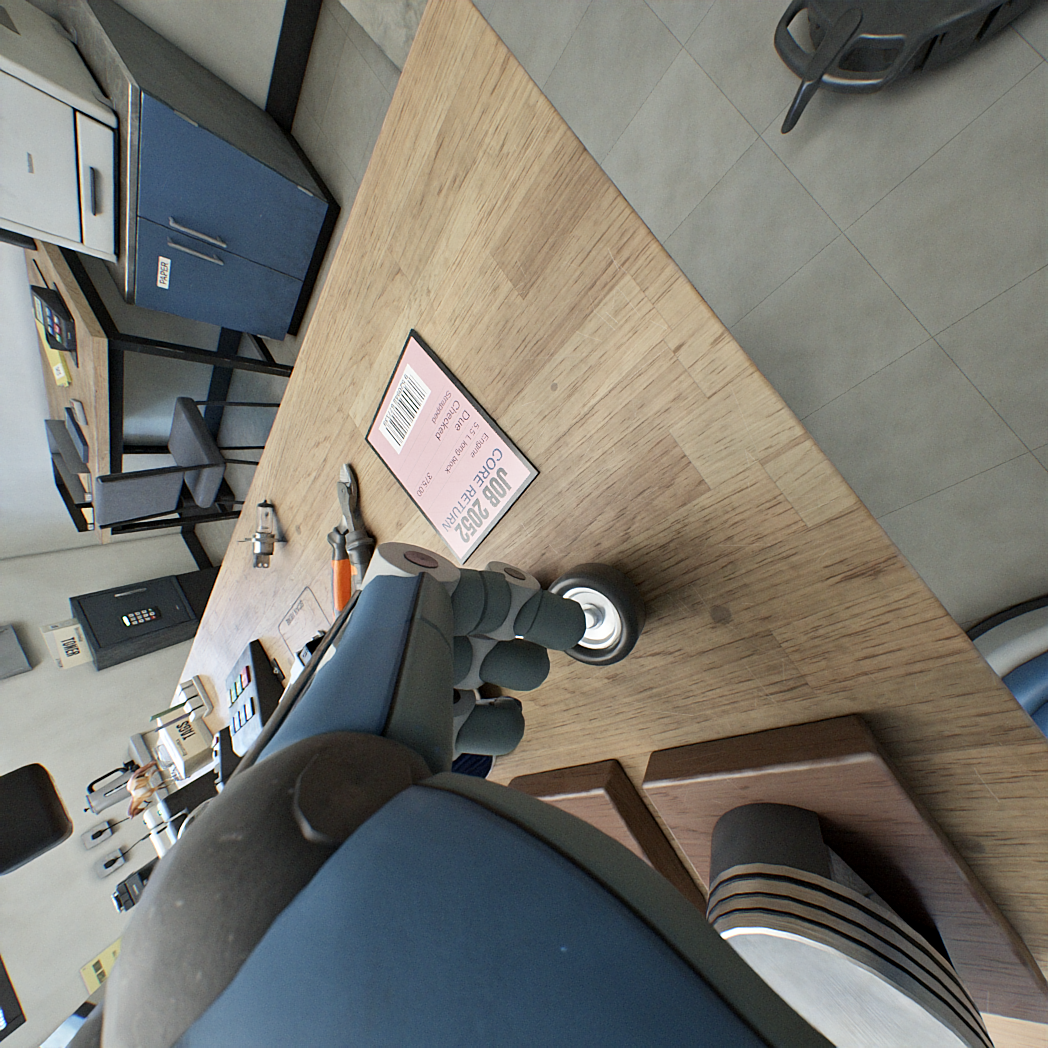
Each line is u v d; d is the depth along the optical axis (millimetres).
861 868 164
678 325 177
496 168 206
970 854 166
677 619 212
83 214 1085
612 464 211
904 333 730
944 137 649
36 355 1659
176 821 805
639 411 196
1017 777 151
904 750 169
